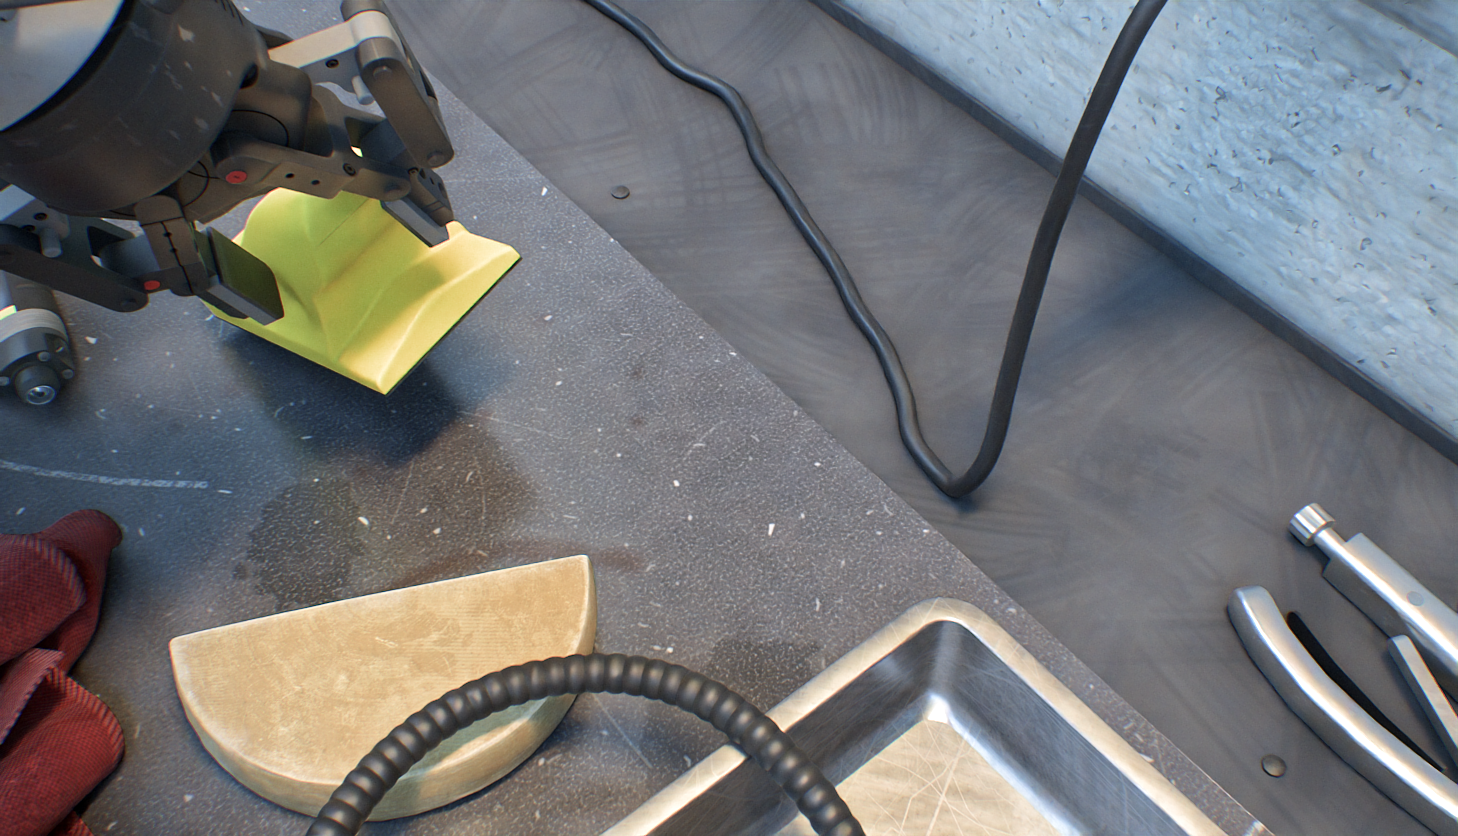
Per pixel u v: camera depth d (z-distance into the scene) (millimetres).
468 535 572
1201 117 638
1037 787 509
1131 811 481
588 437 603
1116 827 489
